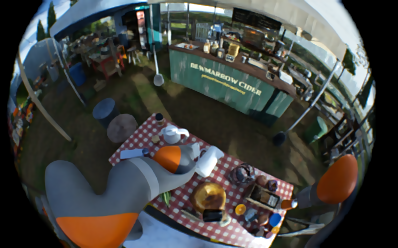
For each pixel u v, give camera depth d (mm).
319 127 1373
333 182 72
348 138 752
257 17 2448
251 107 1995
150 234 425
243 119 2144
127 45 4600
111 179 186
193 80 2386
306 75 2284
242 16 2702
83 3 773
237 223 458
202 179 670
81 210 69
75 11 746
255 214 483
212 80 2122
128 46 4620
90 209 85
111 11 3739
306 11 408
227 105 2312
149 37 3471
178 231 467
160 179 267
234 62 1735
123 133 1138
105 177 1269
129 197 164
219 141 1826
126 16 3395
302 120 2187
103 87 2603
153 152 772
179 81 2640
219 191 588
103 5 1232
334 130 1188
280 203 468
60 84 2966
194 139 859
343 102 1544
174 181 308
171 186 301
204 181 661
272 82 1456
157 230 455
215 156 682
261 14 2297
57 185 63
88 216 70
